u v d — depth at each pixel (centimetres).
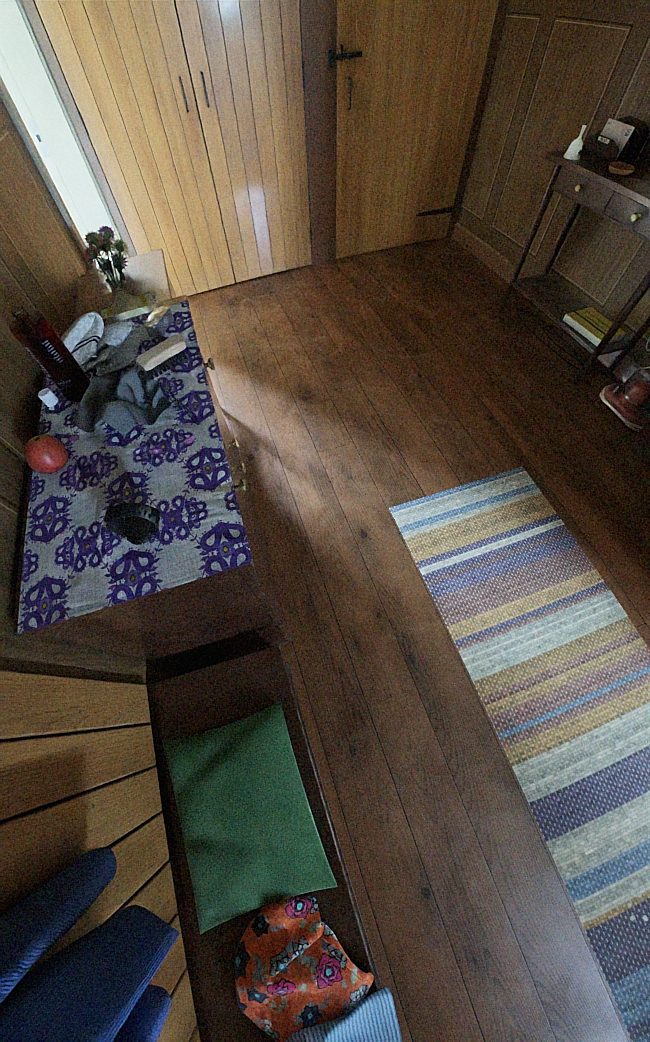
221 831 62.6
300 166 196.2
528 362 183.8
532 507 141.9
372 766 105.8
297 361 199.1
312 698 117.1
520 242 204.2
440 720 110.0
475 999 76.2
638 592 121.7
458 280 227.7
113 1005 25.5
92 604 46.3
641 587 122.4
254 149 183.2
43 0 115.8
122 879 48.8
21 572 49.8
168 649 80.9
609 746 100.0
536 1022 72.2
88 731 56.1
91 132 157.0
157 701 79.4
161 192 188.5
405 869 92.2
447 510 145.0
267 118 172.5
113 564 48.9
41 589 48.1
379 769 105.3
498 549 134.9
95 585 47.6
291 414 179.4
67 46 129.4
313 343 205.9
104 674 66.7
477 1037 72.2
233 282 246.7
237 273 242.0
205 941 57.6
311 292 233.8
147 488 54.7
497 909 85.2
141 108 155.2
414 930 85.1
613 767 97.2
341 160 198.5
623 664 110.6
